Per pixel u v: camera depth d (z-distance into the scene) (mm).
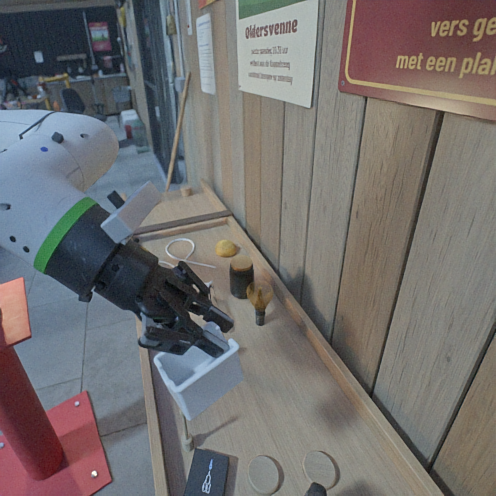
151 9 2834
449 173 406
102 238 349
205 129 1552
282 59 743
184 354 393
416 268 483
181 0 1544
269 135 888
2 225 335
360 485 501
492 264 375
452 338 444
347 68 538
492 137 351
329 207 674
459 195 398
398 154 476
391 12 437
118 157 4660
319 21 595
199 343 367
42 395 1466
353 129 560
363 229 582
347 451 544
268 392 647
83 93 7300
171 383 336
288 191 841
